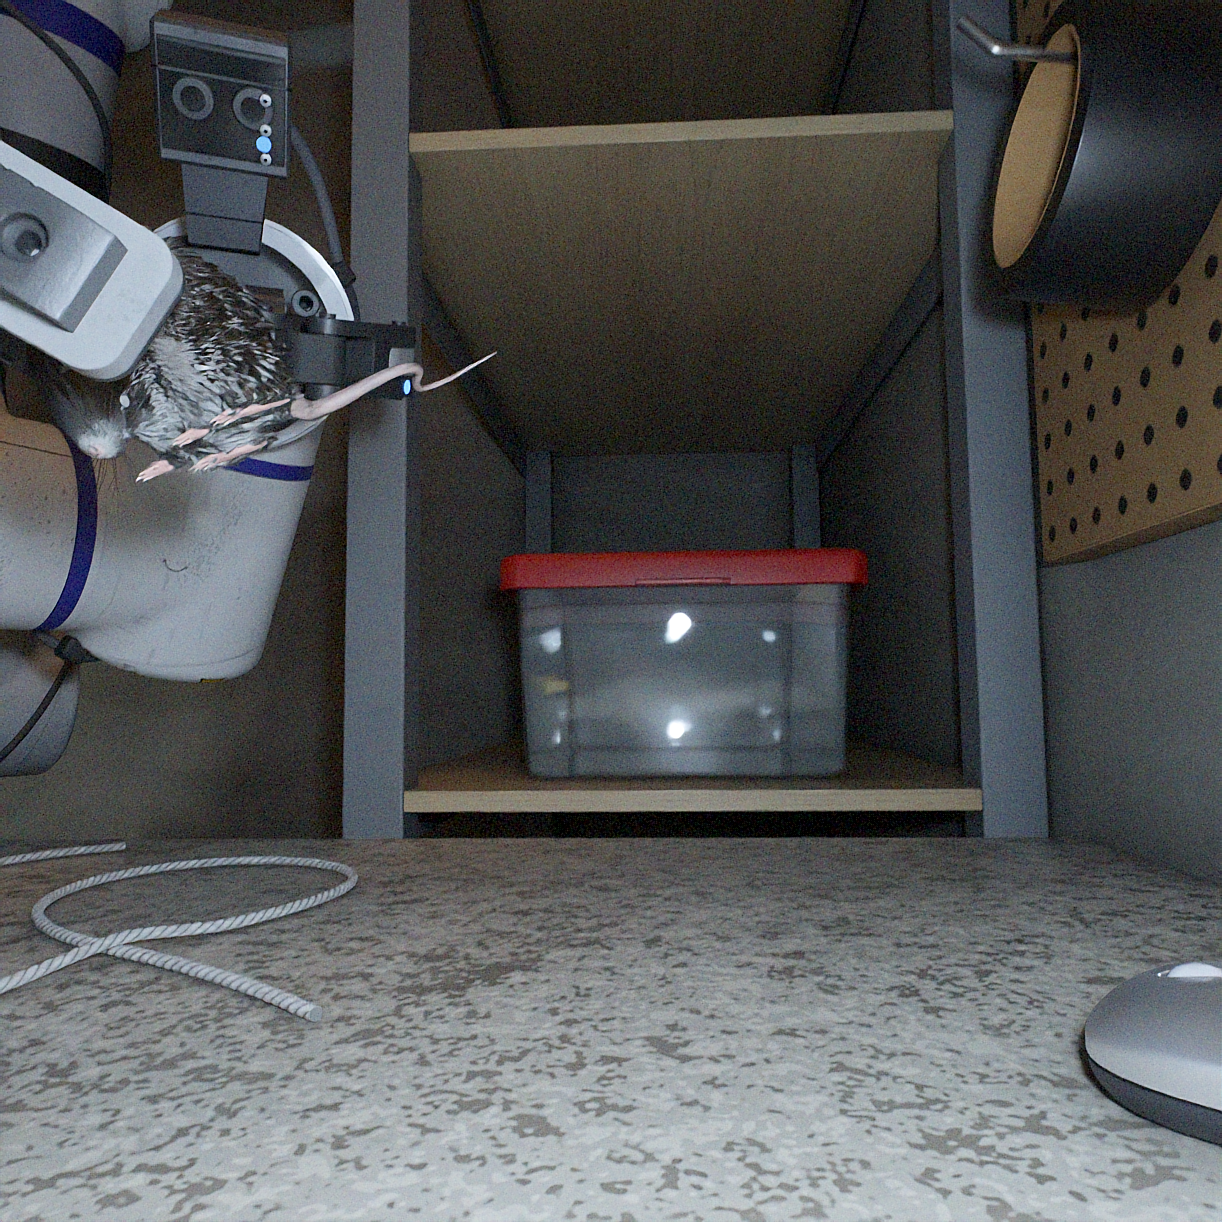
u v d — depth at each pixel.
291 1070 0.192
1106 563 0.458
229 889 0.373
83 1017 0.225
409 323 0.575
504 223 0.670
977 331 0.549
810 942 0.286
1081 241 0.314
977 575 0.538
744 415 1.142
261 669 1.363
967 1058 0.195
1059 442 0.456
